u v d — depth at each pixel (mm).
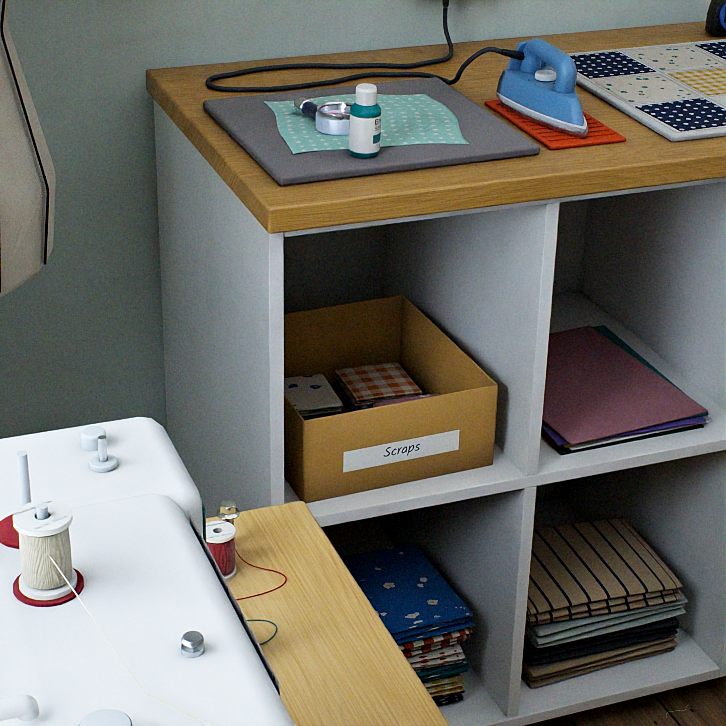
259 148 1862
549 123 1967
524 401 2037
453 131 1930
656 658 2380
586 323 2489
